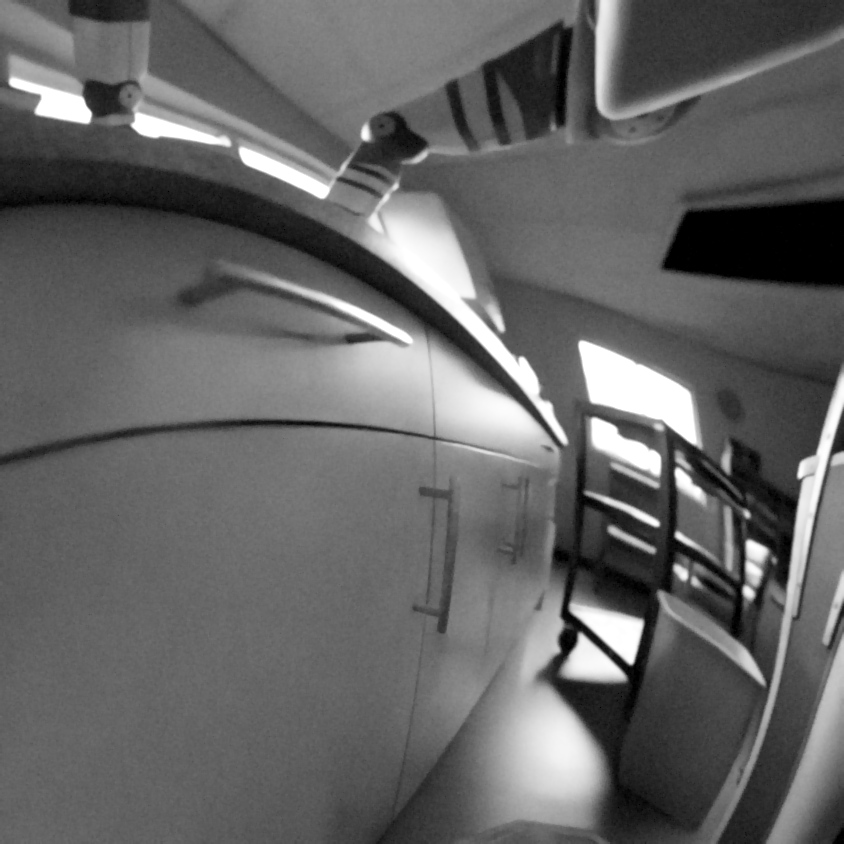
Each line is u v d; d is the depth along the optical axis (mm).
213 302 140
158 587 204
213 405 174
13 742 182
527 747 1014
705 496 952
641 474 1481
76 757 211
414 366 267
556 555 2554
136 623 204
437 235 501
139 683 221
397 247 132
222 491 203
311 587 291
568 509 2251
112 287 108
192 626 230
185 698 249
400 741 571
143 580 196
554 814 830
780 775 87
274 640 285
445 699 684
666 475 460
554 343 1302
